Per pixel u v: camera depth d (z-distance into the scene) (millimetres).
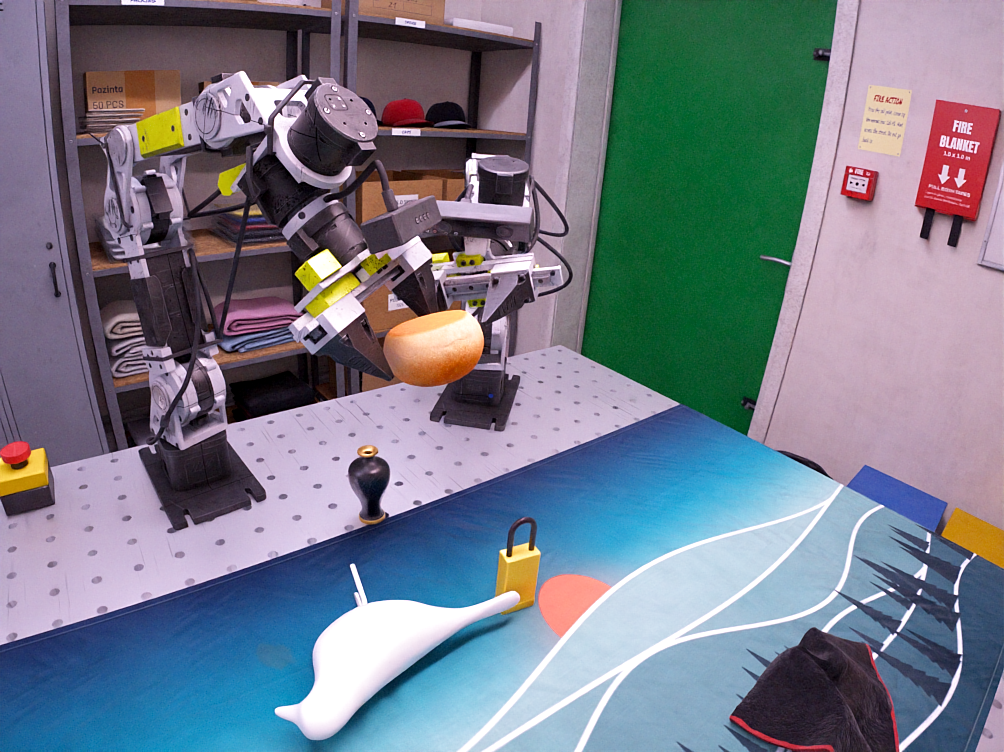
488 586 633
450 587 627
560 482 831
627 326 2608
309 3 2098
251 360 2043
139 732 416
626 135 2379
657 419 1030
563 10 2220
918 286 1461
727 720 480
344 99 447
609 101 2381
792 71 1774
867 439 1665
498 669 530
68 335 1591
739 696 505
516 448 911
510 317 2917
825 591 639
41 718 404
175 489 718
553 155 2455
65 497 687
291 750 429
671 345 2441
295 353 2149
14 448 643
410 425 952
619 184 2468
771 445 1942
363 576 631
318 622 563
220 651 512
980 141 1208
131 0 1369
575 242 2575
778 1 1736
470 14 2566
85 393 1681
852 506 805
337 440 892
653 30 2148
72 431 1688
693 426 1014
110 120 1513
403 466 841
